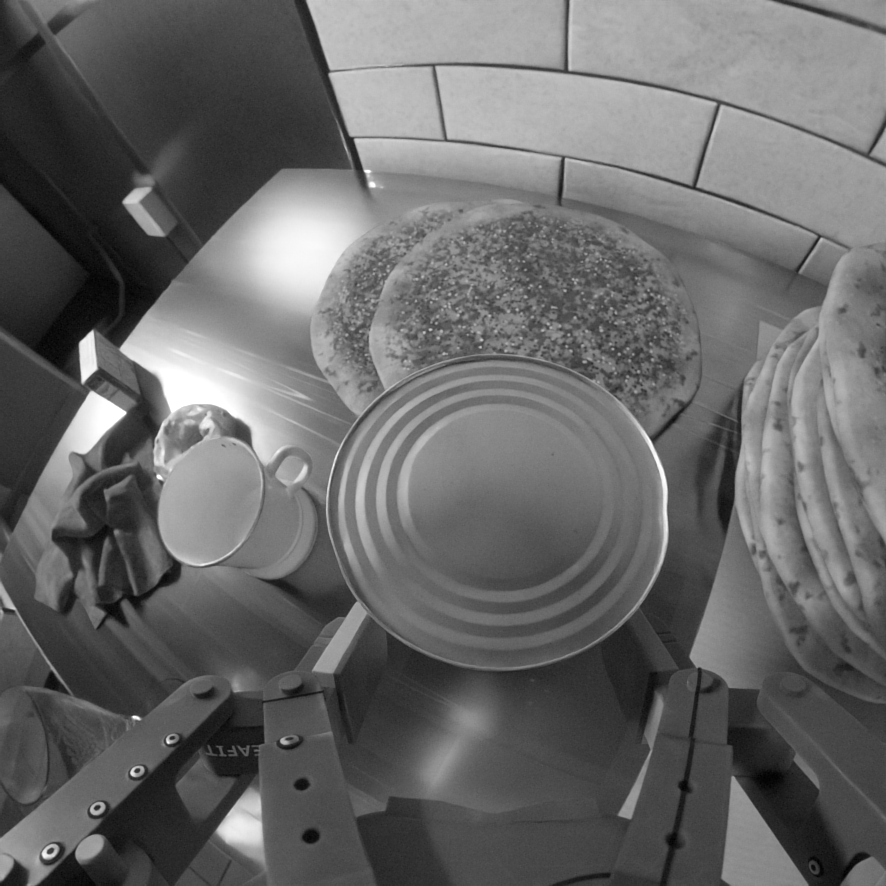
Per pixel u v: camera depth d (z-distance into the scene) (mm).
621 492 87
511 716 250
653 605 265
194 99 610
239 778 66
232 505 320
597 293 338
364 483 91
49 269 1725
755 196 327
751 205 338
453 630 75
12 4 401
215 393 395
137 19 437
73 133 802
